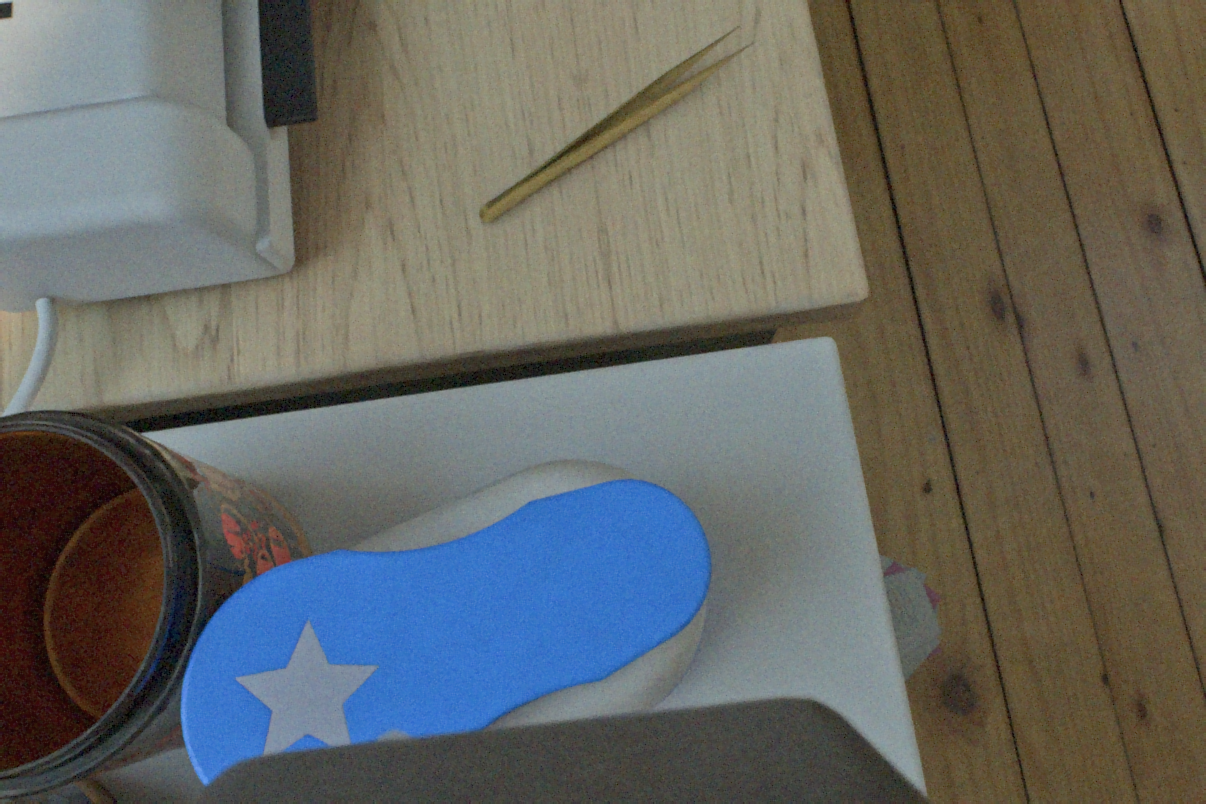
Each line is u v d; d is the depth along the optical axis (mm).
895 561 1034
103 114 281
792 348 311
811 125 345
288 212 331
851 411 1077
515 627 220
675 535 233
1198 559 1024
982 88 1166
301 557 285
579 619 223
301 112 319
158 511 210
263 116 319
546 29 359
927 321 1099
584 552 229
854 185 1142
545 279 335
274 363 332
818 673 286
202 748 202
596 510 232
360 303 336
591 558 228
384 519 303
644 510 234
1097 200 1125
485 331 332
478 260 338
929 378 1083
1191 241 1109
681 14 358
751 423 305
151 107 282
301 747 205
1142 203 1122
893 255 1119
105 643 277
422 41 360
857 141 1156
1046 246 1114
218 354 334
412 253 340
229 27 328
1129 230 1115
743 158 343
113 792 286
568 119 350
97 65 287
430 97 354
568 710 231
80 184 276
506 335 331
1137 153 1137
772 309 331
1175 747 981
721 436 304
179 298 339
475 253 339
